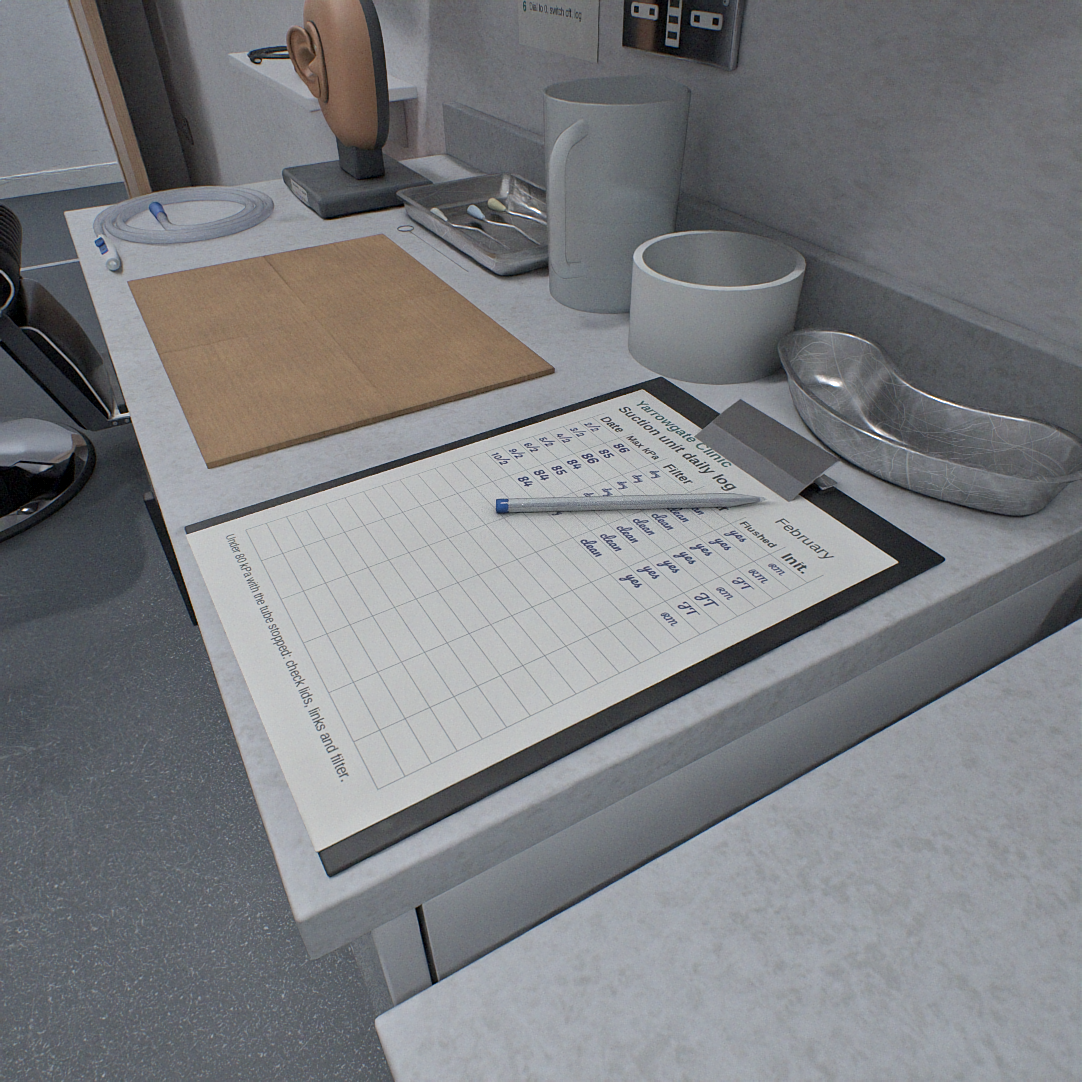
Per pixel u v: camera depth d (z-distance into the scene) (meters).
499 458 0.476
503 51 0.884
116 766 1.392
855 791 0.324
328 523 0.429
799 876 0.296
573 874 0.350
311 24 0.801
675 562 0.400
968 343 0.488
